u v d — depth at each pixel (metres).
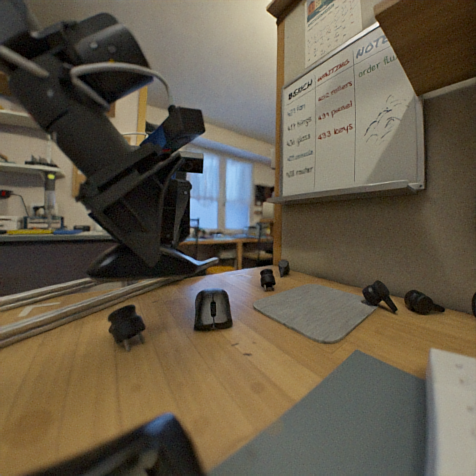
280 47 0.708
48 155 1.335
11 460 0.084
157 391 0.164
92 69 0.149
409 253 0.402
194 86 1.864
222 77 1.759
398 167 0.407
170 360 0.207
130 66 0.165
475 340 0.235
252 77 1.758
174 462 0.080
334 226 0.545
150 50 1.420
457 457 0.079
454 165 0.339
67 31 0.141
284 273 0.591
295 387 0.176
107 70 0.159
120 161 0.176
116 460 0.071
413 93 0.377
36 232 0.930
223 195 3.158
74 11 1.019
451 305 0.343
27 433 0.105
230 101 2.125
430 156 0.370
